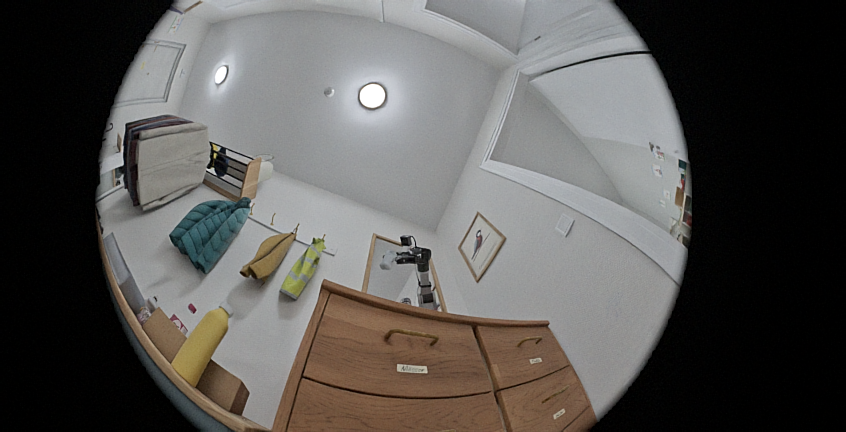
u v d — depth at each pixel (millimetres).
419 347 325
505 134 1443
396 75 1702
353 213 1808
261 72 1606
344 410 160
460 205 1787
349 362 248
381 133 1891
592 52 436
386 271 1175
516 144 1900
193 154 791
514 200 1046
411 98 1779
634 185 1293
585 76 664
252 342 438
